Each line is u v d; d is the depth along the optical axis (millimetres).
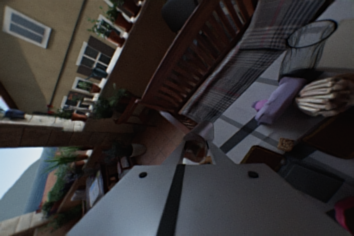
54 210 2998
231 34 779
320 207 275
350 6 319
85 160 2418
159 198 60
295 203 50
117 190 69
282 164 273
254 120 407
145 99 829
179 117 1124
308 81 340
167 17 1217
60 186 2349
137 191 67
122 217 51
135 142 2389
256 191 59
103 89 1493
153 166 94
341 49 310
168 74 777
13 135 1329
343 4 328
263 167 79
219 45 796
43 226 3007
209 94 914
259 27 658
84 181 2766
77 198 2492
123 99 1440
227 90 817
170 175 79
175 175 78
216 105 846
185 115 1063
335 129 249
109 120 1888
